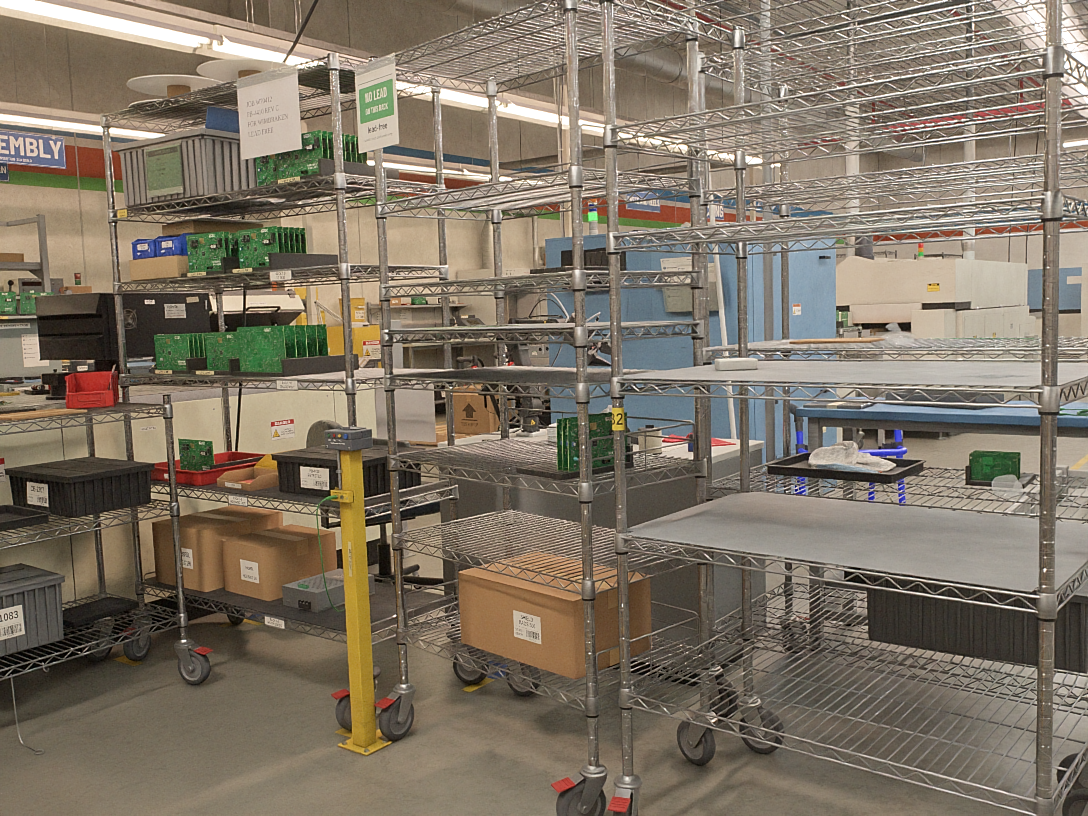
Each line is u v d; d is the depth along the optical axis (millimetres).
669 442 3590
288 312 4801
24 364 5990
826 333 5903
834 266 5982
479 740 2897
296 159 2994
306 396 4545
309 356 3285
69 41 9347
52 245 9276
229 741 2950
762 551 2048
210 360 3489
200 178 3242
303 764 2781
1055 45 1609
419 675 3435
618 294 2207
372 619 3134
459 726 3000
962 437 8721
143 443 3907
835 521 2301
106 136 3535
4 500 3491
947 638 2708
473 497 3723
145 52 9962
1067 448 7908
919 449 8122
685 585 3217
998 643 2633
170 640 3907
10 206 8964
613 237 2189
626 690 2287
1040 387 1671
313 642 3823
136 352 3898
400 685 2933
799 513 2401
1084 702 3017
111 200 3557
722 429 5217
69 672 3585
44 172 9195
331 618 3159
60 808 2576
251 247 3214
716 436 5242
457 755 2804
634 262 5435
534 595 2550
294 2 7865
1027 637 2595
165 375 3483
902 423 3277
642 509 3287
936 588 2714
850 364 2389
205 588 3517
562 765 2720
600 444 2450
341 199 2858
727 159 10665
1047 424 1669
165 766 2799
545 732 2937
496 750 2828
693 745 2678
